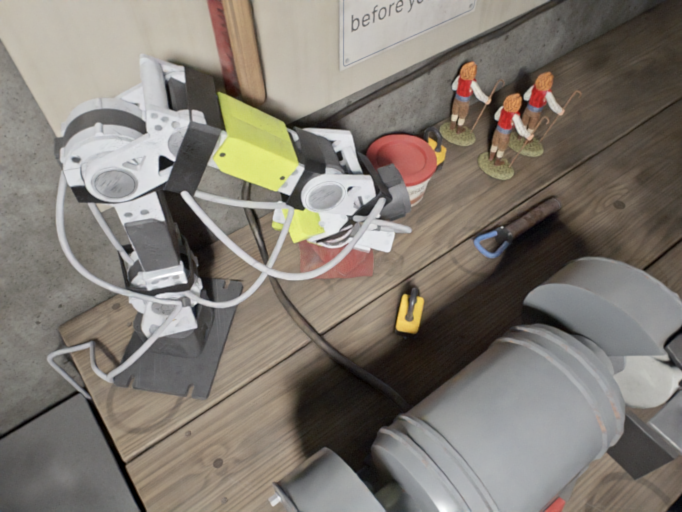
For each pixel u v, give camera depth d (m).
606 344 0.511
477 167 0.921
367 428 0.654
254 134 0.478
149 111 0.401
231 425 0.656
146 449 0.645
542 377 0.456
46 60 0.482
